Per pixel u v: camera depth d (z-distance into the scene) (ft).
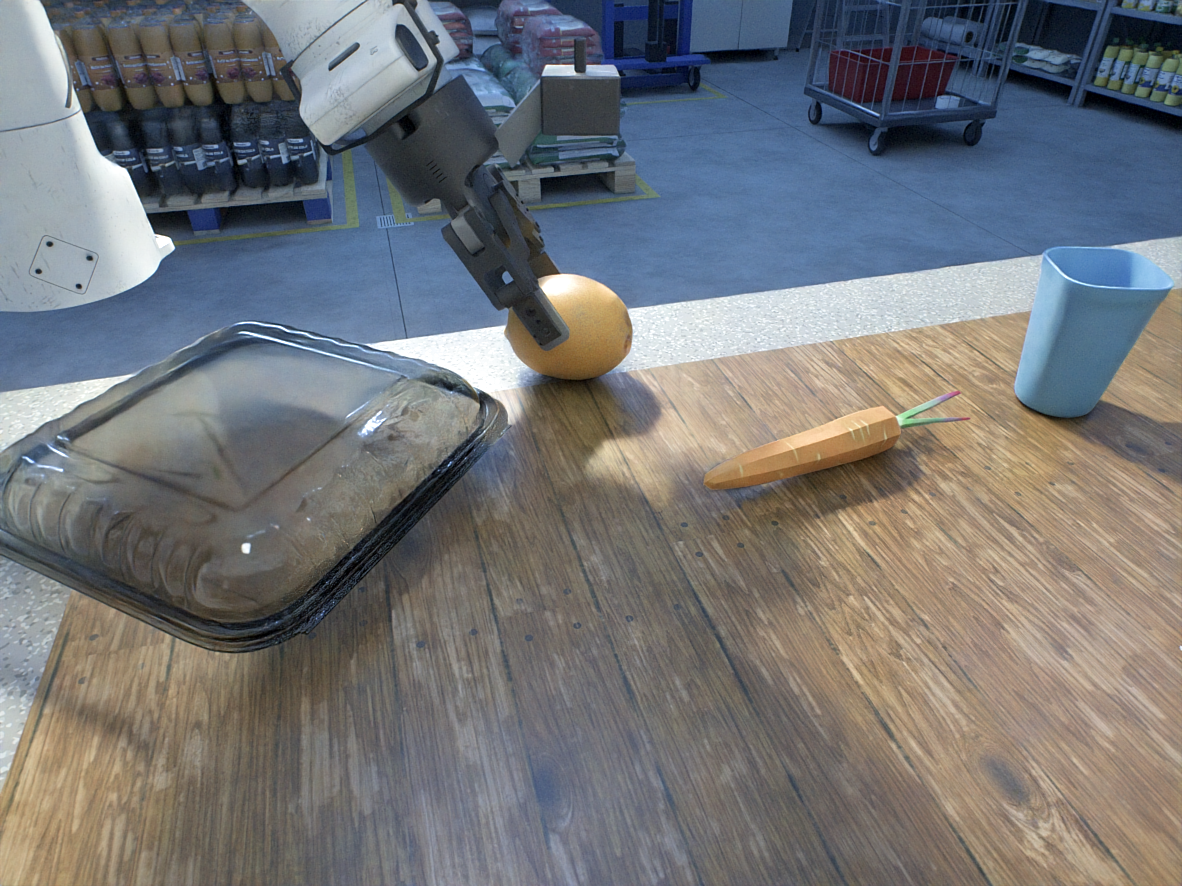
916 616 1.266
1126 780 1.036
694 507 1.485
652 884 0.931
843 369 1.897
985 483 1.541
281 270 9.607
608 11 16.413
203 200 10.324
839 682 1.163
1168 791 1.023
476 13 17.379
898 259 9.824
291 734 1.095
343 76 1.290
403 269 9.621
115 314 8.656
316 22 1.365
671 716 1.117
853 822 0.991
